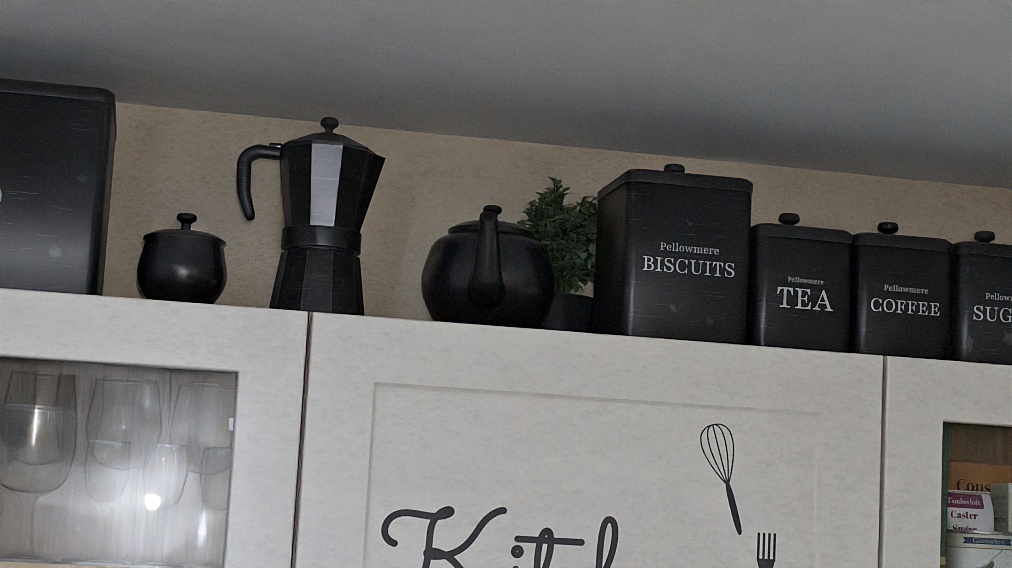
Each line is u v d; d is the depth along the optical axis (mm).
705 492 1820
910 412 1870
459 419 1779
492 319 1875
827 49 1692
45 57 1878
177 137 2074
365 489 1747
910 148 2082
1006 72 1739
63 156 1784
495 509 1775
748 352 1843
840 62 1735
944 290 1944
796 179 2221
